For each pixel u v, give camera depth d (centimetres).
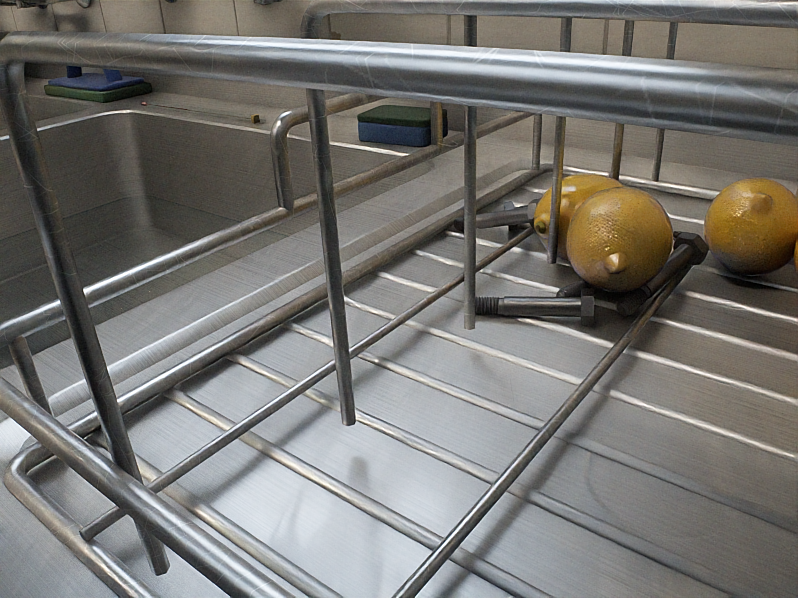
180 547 17.4
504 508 27.9
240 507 28.6
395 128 76.6
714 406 33.2
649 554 25.2
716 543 25.6
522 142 76.5
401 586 22.9
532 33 73.2
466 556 25.4
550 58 7.1
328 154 25.1
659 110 6.4
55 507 27.4
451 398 34.9
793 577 24.0
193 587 24.9
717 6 14.8
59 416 34.9
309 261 49.6
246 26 100.5
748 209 40.8
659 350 38.0
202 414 34.3
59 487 30.0
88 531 25.6
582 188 44.9
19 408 22.8
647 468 29.3
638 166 66.8
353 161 79.5
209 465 31.1
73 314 18.6
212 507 28.5
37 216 17.2
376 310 43.3
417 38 82.6
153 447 32.4
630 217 37.5
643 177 62.1
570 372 36.5
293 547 26.5
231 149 93.1
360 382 36.6
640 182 61.9
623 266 37.2
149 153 106.7
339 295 27.8
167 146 102.7
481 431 32.4
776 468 29.1
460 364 37.7
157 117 101.5
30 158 16.5
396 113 78.3
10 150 94.7
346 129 85.7
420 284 46.2
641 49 66.6
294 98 97.5
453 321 42.0
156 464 31.3
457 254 51.1
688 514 27.0
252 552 26.2
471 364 37.7
